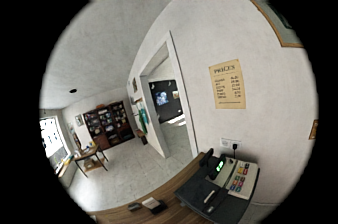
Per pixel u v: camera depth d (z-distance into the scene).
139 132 3.072
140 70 1.365
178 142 2.580
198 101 0.632
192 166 0.608
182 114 6.025
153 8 0.429
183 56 0.591
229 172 0.325
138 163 1.794
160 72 3.271
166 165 1.655
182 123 4.231
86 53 0.527
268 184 0.194
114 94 3.232
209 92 0.535
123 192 0.821
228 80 0.408
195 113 0.694
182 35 0.511
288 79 0.127
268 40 0.135
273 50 0.141
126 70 1.962
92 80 1.397
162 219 0.164
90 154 1.074
